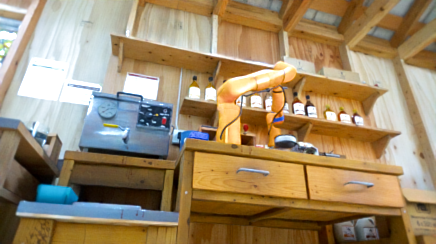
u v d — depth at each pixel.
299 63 1.992
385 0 2.124
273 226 1.551
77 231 0.839
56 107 1.666
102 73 1.847
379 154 1.990
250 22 2.386
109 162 1.156
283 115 1.649
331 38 2.530
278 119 1.632
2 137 0.889
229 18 2.353
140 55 1.809
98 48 1.924
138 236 0.876
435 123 2.518
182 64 1.875
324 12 2.625
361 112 2.182
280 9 2.516
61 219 0.801
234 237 1.507
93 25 1.998
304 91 2.122
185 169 0.971
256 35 2.403
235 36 2.331
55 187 0.847
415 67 2.819
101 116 1.245
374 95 2.117
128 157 1.185
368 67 2.612
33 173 1.354
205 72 1.945
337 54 2.575
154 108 1.304
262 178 1.014
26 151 1.079
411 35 2.805
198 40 2.201
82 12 2.023
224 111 1.140
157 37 2.104
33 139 1.026
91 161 1.141
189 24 2.251
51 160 1.258
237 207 1.277
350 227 1.574
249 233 1.537
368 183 1.083
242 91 1.197
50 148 1.339
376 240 1.279
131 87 1.742
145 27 2.116
